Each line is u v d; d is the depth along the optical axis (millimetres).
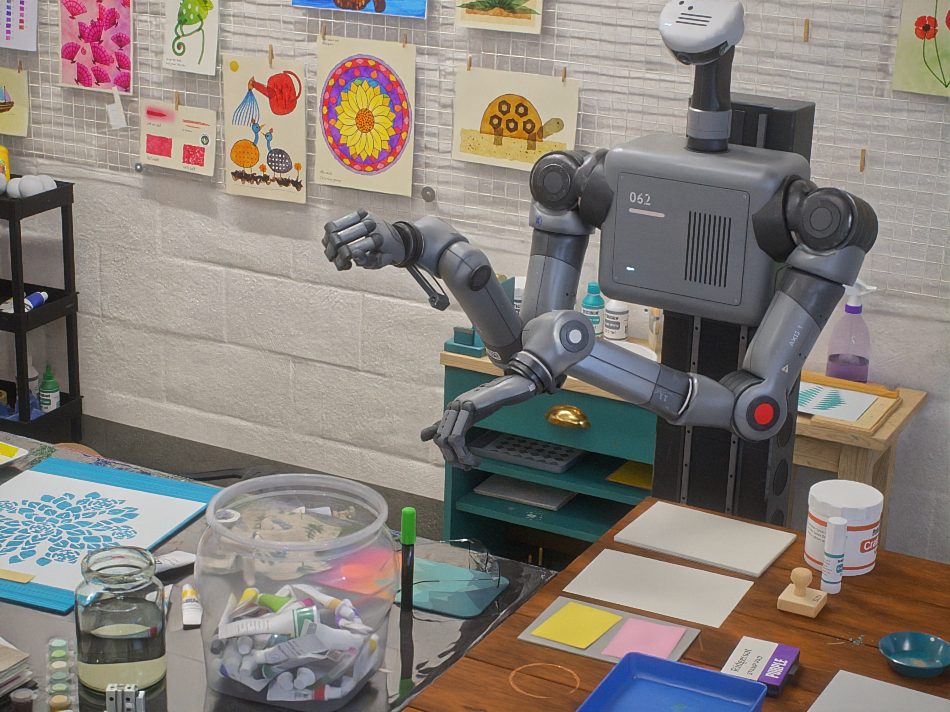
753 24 3532
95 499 2521
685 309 2633
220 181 4268
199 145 4233
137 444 4628
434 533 4250
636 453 3546
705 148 2598
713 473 2892
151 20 4236
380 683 2051
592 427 3578
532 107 3787
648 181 2604
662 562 2326
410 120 3939
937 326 3521
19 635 2134
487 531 4018
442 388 4129
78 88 4403
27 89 4443
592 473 3738
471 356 3667
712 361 2840
